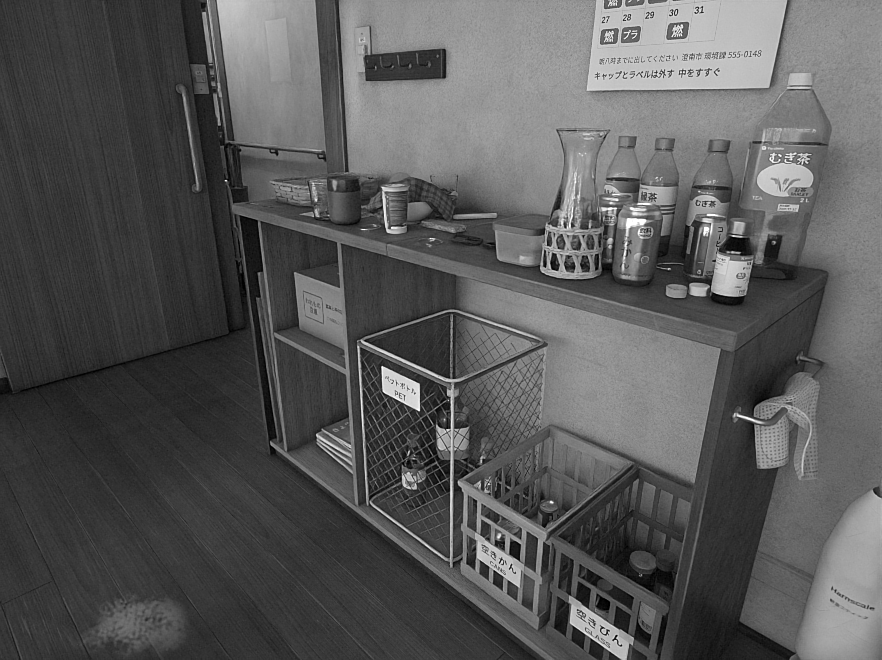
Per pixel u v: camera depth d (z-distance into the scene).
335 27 1.910
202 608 1.492
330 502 1.885
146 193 2.737
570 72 1.372
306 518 1.812
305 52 4.524
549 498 1.795
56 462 2.095
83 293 2.665
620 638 1.166
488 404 1.806
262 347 1.987
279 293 1.849
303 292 1.813
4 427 2.319
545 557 1.478
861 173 1.026
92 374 2.768
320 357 1.697
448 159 1.725
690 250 0.994
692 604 1.033
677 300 0.925
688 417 1.388
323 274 1.793
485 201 1.665
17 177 2.381
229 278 3.192
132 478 2.006
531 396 1.736
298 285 1.823
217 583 1.569
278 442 2.100
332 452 2.019
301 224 1.534
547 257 1.043
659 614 1.082
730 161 1.174
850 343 1.106
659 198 1.131
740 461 0.999
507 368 1.778
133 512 1.840
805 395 0.934
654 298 0.934
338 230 1.425
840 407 1.148
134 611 1.481
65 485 1.969
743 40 1.092
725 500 0.999
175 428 2.311
